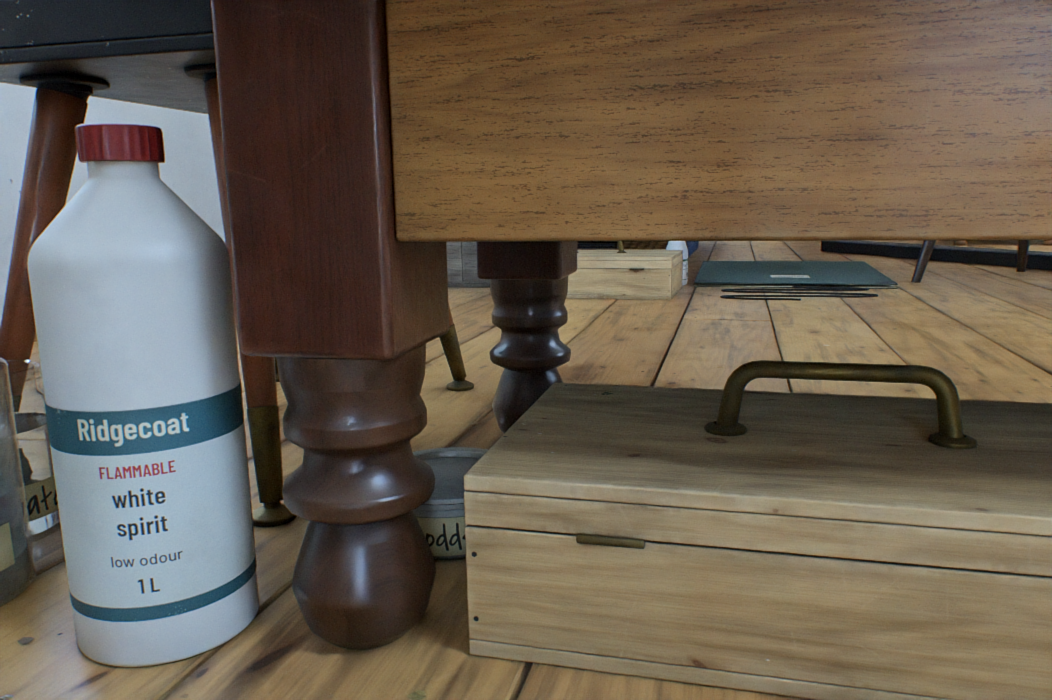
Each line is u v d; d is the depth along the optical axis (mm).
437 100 318
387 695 350
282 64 323
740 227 298
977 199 277
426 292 370
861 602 329
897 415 448
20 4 518
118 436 351
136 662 371
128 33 503
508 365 686
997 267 2274
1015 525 309
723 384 919
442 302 391
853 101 281
